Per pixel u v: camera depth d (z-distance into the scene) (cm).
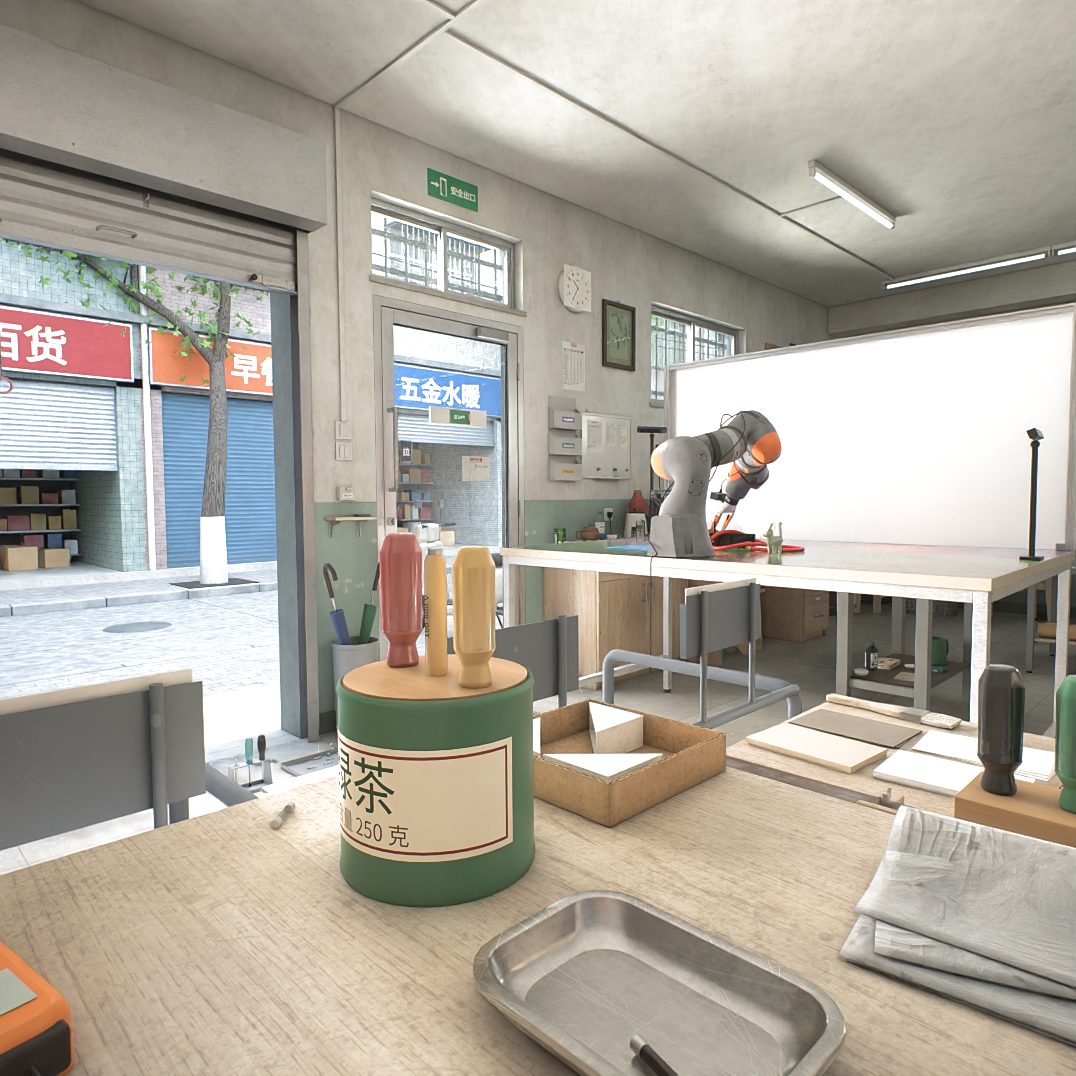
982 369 306.1
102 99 255.7
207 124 280.5
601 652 423.1
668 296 531.9
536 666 84.1
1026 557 246.1
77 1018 30.9
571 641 88.2
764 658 504.7
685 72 317.6
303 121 332.6
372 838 39.7
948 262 579.9
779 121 359.7
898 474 330.8
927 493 322.8
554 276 449.1
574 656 88.6
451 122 358.7
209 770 88.4
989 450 305.6
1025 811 52.3
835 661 494.2
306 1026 30.4
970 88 331.5
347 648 333.6
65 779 51.6
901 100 341.2
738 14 279.6
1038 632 457.3
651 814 50.4
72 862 44.2
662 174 418.1
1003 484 302.6
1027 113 353.6
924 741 100.0
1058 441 289.0
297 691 342.3
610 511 492.9
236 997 32.2
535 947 33.9
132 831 247.6
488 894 40.1
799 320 675.0
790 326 663.2
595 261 475.0
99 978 33.5
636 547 315.8
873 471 338.3
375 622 368.1
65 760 51.5
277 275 321.0
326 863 43.9
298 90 329.7
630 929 35.6
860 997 31.9
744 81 324.8
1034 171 417.2
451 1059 28.5
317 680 337.8
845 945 35.0
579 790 50.0
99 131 255.4
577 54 304.2
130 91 261.7
